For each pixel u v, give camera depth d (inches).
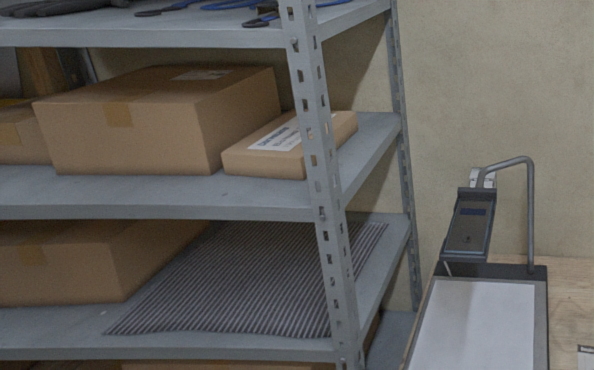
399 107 41.72
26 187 30.53
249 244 40.70
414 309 48.68
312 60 24.42
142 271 36.51
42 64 41.47
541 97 40.47
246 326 32.30
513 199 43.83
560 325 37.23
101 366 40.66
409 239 46.03
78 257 34.01
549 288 41.11
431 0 38.70
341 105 42.38
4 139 32.94
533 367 32.57
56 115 30.43
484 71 40.19
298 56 24.14
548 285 41.46
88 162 31.36
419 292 46.75
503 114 41.26
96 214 28.47
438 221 45.32
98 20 27.22
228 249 40.15
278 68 41.80
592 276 42.48
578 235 44.44
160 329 32.49
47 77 41.83
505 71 40.03
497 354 33.55
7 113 34.30
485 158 42.76
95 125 30.44
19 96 44.64
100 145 30.88
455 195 44.25
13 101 42.60
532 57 39.44
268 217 27.59
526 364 32.76
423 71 40.68
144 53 42.46
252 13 29.21
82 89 32.69
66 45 25.19
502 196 43.84
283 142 31.90
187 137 30.19
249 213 27.61
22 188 30.44
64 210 28.53
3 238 34.76
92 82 43.57
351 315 29.80
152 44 24.77
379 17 39.53
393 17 38.03
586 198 43.13
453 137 42.38
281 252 39.56
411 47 40.10
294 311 33.37
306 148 25.79
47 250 33.89
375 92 41.69
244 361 33.93
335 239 27.52
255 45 24.29
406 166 41.96
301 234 41.87
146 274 36.87
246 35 24.16
